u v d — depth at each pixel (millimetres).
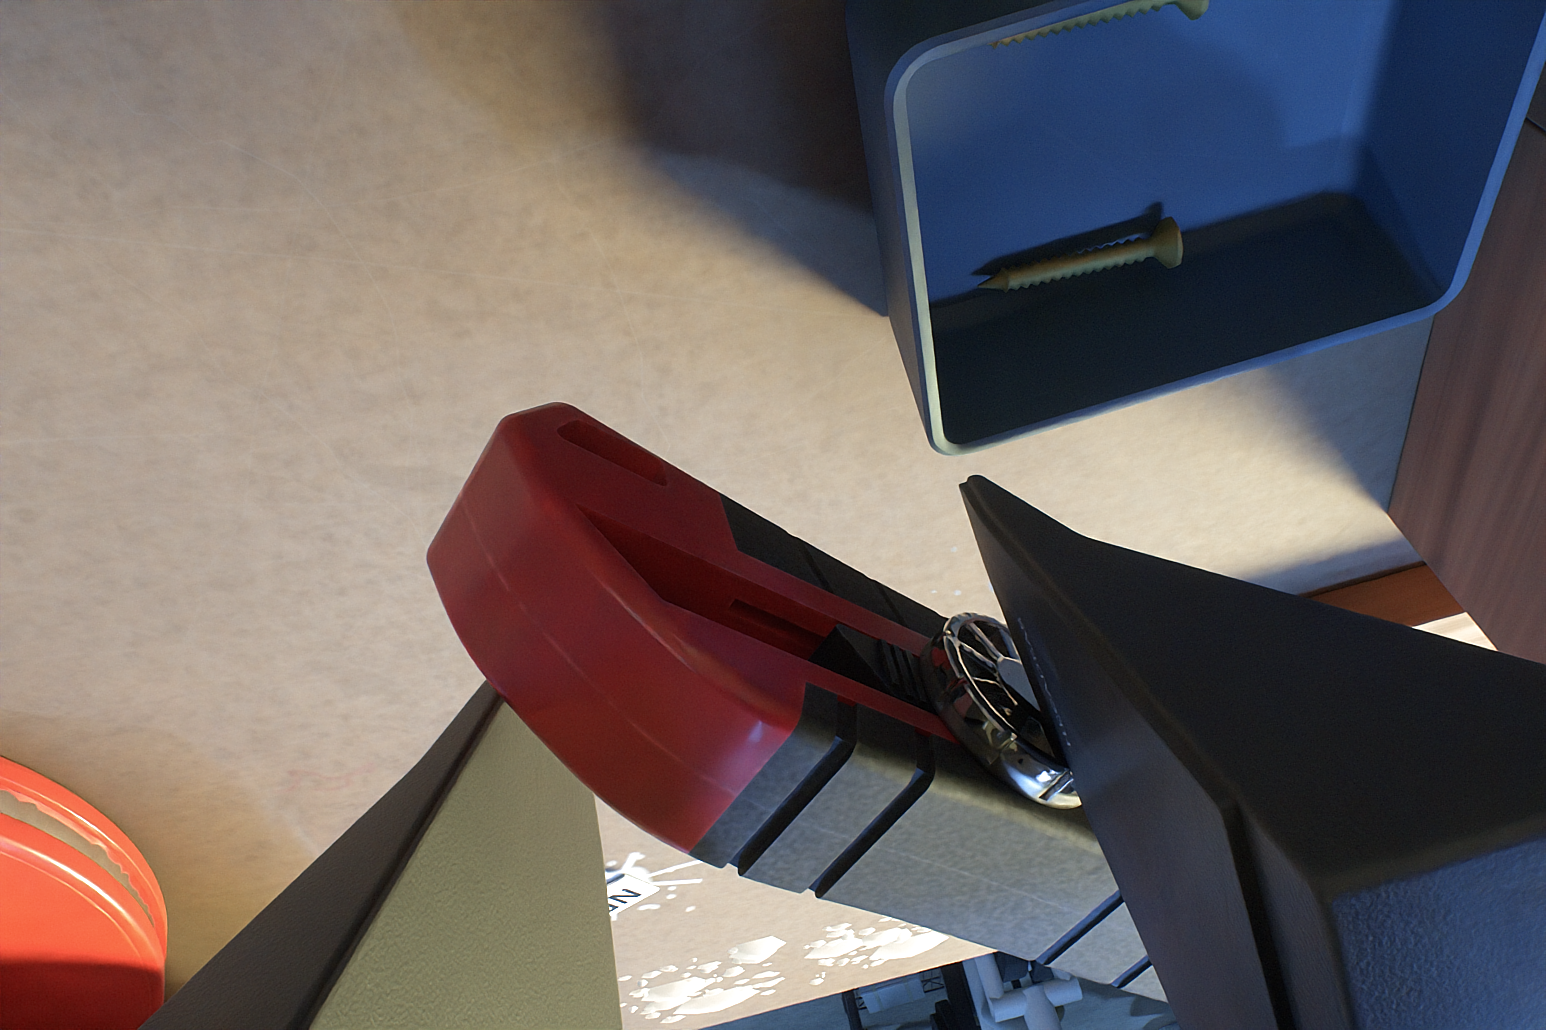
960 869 116
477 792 101
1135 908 103
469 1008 89
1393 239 168
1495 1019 53
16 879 206
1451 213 155
